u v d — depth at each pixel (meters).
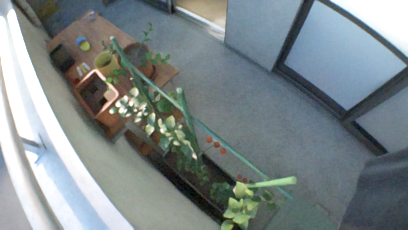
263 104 1.594
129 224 0.268
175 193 0.976
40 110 0.358
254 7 1.269
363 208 0.358
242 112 1.565
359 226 0.330
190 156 0.567
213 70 1.744
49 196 0.279
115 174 0.459
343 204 1.223
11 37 0.512
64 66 0.819
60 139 0.328
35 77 0.402
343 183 1.293
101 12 2.255
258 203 0.421
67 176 0.297
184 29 1.994
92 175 0.306
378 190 0.351
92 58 0.875
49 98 0.430
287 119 1.535
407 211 0.222
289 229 0.800
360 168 1.333
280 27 1.253
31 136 0.330
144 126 1.145
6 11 0.652
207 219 0.990
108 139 0.737
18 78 0.407
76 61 0.874
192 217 0.751
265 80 1.696
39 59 0.619
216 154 1.426
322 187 1.293
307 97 1.619
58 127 0.339
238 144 1.455
